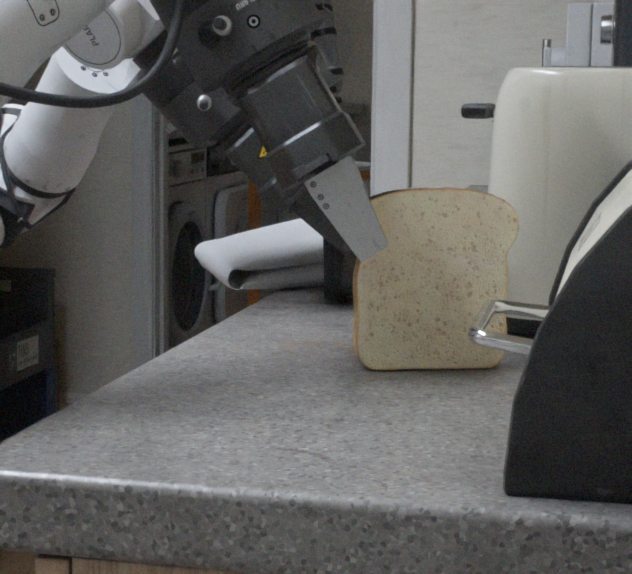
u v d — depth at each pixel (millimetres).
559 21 2453
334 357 1031
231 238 1398
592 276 683
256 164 1204
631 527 670
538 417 697
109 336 4495
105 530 728
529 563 682
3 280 4550
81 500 729
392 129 2524
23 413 4349
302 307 1239
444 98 2512
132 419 846
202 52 941
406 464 758
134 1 1167
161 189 4437
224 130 1212
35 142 1299
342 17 7358
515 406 699
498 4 2472
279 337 1103
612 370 687
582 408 692
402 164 2528
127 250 4446
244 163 1204
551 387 694
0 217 1329
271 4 931
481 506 689
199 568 729
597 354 688
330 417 857
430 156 2530
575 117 1060
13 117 1390
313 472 742
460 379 964
